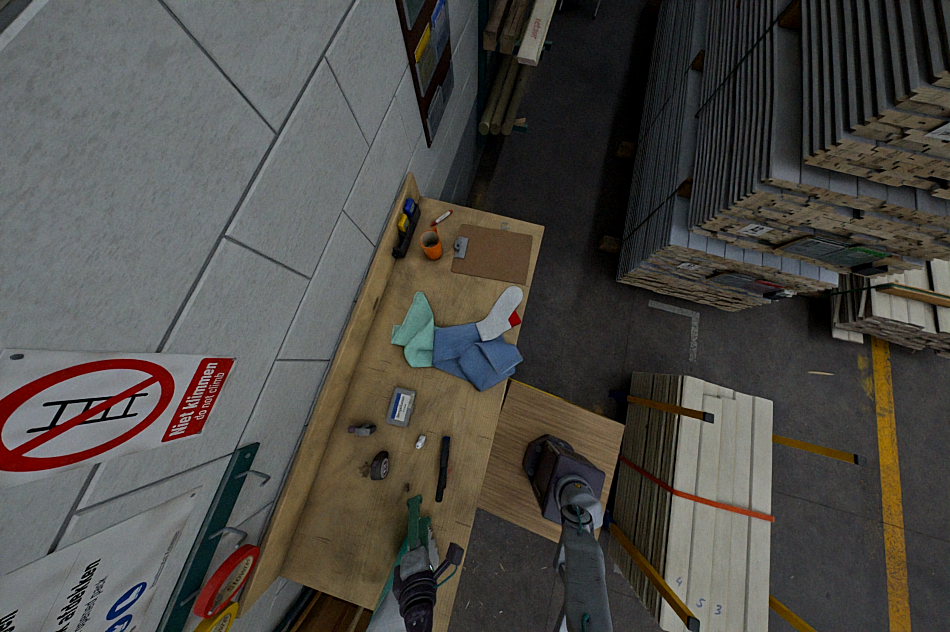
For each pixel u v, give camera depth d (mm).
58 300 234
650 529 1129
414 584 367
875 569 1420
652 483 1202
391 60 618
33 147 202
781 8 930
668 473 1129
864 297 1457
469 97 1318
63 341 244
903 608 1379
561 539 675
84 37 211
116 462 308
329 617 976
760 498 1104
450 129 1168
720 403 1150
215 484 453
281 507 616
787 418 1604
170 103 272
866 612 1376
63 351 244
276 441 582
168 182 287
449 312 846
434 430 764
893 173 665
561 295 1795
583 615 335
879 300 1414
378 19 538
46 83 200
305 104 428
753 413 1186
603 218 1931
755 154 859
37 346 229
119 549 332
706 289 1491
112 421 293
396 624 495
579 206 1955
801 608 1383
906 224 793
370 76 562
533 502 873
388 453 750
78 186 228
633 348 1708
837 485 1517
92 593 315
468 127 1454
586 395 1642
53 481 260
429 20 718
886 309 1402
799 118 818
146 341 306
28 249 212
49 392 242
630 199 1855
